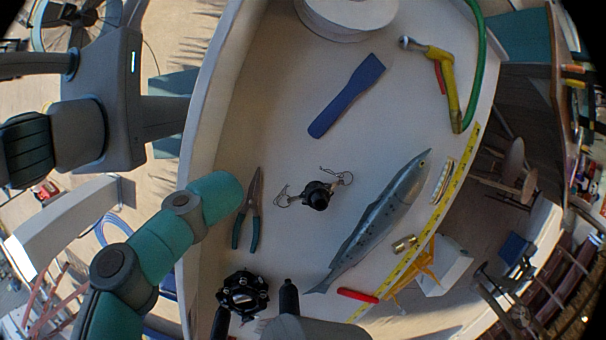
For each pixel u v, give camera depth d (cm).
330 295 49.4
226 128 30.3
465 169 36.0
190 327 41.4
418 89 28.7
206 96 18.6
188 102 69.7
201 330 57.9
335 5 17.8
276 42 25.1
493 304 175.5
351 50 26.0
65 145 18.0
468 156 34.6
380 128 31.7
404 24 23.4
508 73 56.5
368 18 18.5
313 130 30.3
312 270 44.4
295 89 28.5
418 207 39.2
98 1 38.6
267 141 31.7
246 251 40.8
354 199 37.1
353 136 32.1
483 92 28.0
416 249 44.9
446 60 23.8
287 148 32.4
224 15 14.7
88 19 36.2
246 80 27.4
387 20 18.5
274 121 30.5
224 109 27.0
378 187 36.4
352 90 28.1
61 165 18.2
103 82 22.8
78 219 77.6
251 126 30.5
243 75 27.0
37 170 11.5
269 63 26.5
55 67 13.4
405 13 22.3
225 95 24.7
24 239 29.2
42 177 13.0
